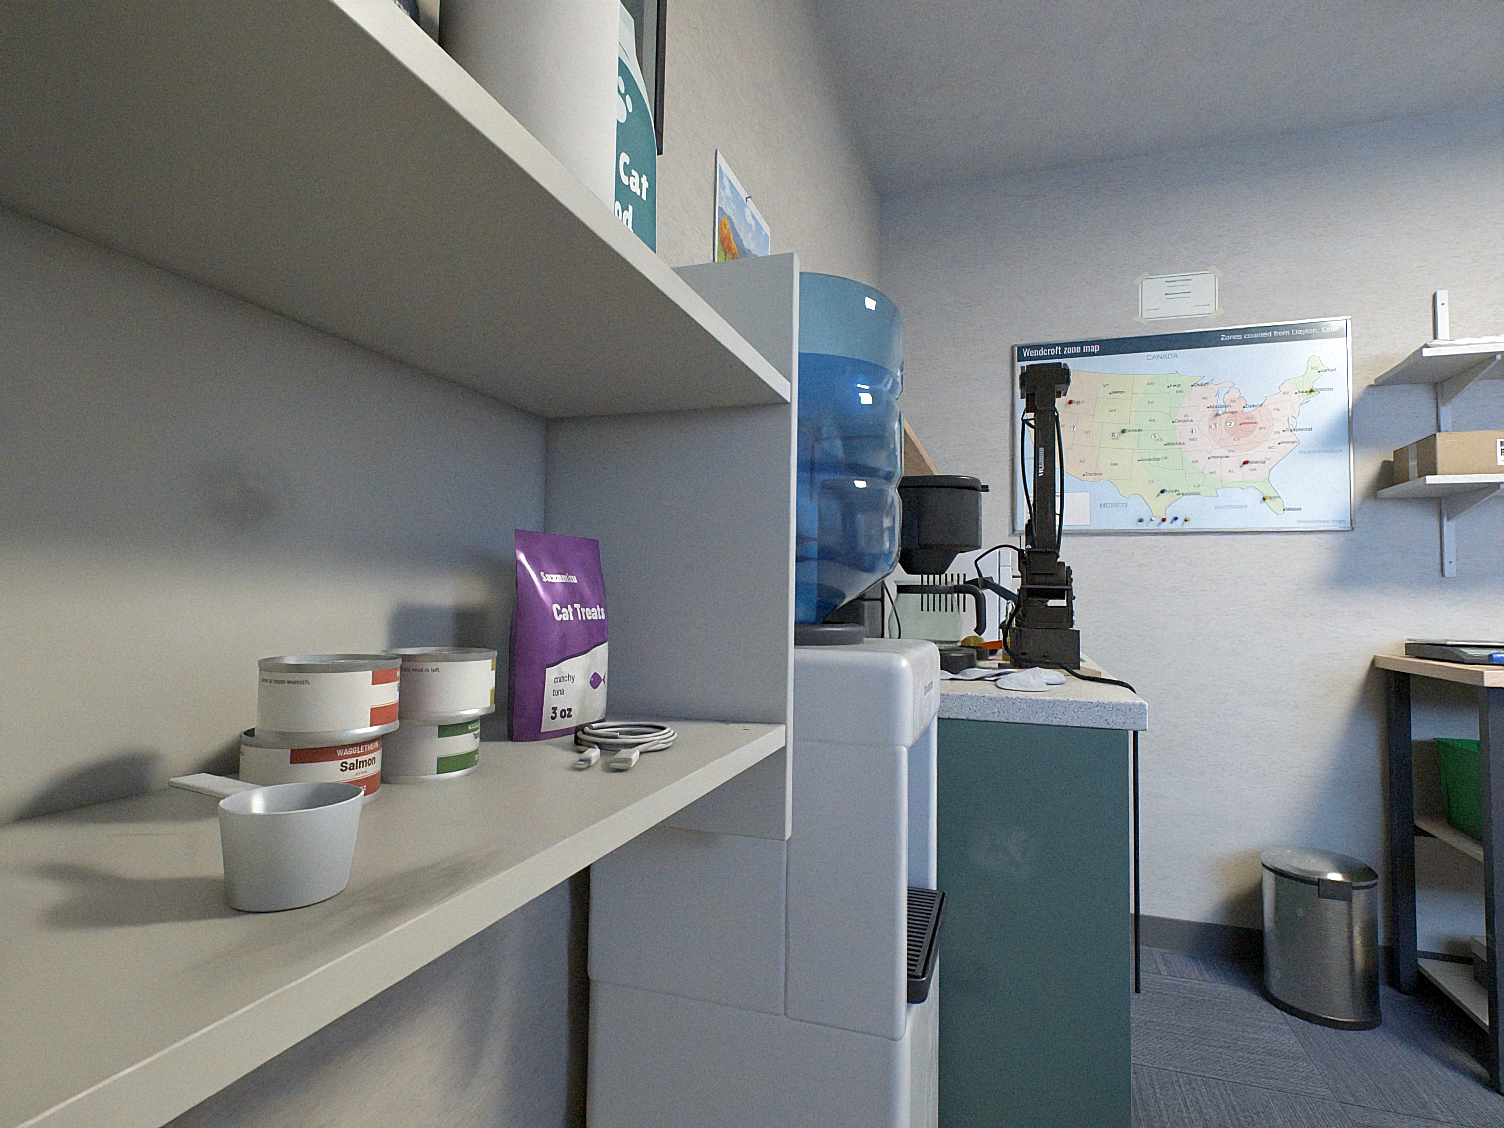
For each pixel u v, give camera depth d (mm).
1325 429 2274
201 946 240
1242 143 2394
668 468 733
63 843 335
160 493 428
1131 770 2397
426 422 620
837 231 2089
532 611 588
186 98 279
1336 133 2316
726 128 1293
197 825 363
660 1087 774
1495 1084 1686
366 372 563
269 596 490
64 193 347
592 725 583
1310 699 2259
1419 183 2244
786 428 698
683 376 619
